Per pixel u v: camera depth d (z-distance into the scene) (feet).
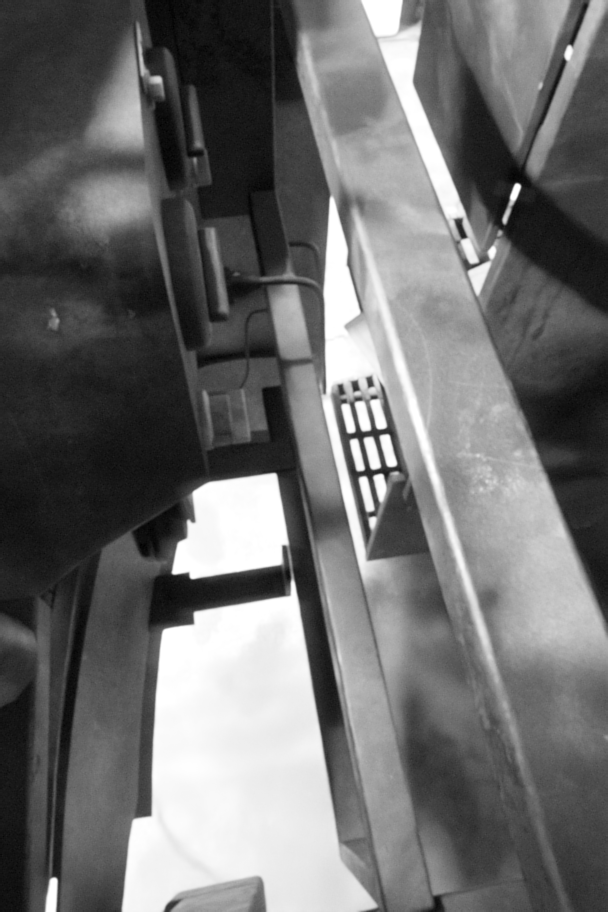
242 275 1.548
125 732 2.618
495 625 0.453
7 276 0.872
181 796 3.671
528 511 0.496
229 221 2.410
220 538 4.417
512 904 1.315
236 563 4.335
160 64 1.295
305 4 0.829
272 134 1.947
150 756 2.762
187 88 1.464
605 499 2.928
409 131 0.713
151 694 2.870
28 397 1.007
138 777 2.644
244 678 3.982
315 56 0.776
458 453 0.519
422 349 0.569
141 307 0.981
